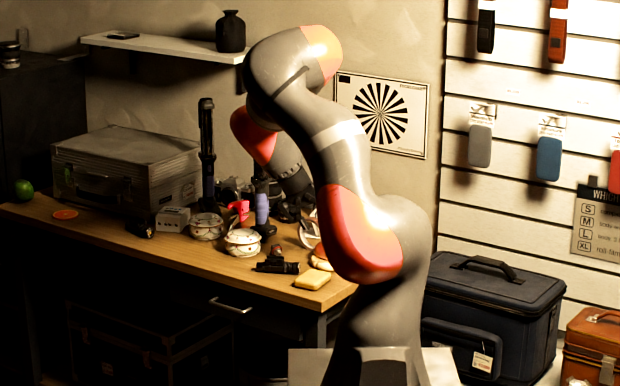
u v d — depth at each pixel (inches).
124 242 112.21
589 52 97.50
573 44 98.20
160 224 115.53
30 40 142.84
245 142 98.89
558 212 104.10
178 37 127.28
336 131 81.88
